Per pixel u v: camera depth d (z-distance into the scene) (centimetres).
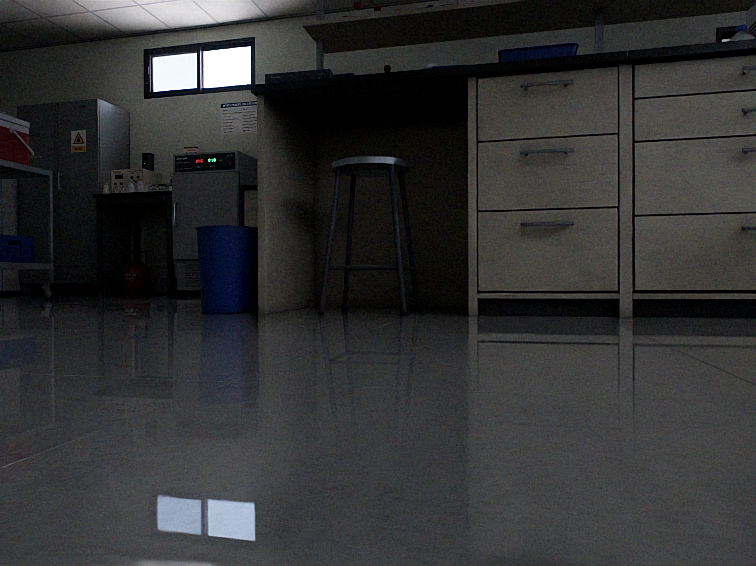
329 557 27.2
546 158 191.3
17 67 597.7
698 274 181.0
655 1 232.8
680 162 181.9
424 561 26.8
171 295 477.1
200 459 42.1
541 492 35.3
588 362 89.1
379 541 28.8
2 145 357.5
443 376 77.1
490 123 195.5
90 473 39.2
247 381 74.1
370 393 66.0
